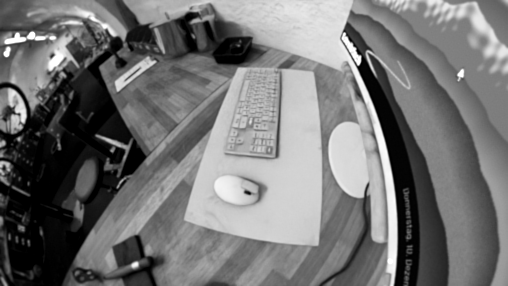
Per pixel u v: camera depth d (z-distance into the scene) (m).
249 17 0.613
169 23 0.558
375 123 0.199
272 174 0.343
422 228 0.079
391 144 0.156
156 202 0.328
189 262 0.252
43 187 1.254
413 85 0.119
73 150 1.625
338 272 0.211
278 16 0.533
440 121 0.082
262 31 0.655
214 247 0.270
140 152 1.433
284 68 0.554
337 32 0.447
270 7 0.511
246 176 0.347
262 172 0.348
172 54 0.700
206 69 0.606
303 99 0.455
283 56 0.605
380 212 0.148
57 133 0.689
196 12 0.628
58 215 0.781
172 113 0.485
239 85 0.517
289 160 0.357
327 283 0.206
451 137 0.068
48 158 1.662
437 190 0.076
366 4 0.193
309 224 0.277
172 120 0.468
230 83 0.532
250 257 0.255
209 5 0.626
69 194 1.183
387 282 0.087
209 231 0.288
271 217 0.294
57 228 0.882
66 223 0.877
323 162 0.347
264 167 0.354
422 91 0.105
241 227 0.288
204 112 0.468
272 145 0.365
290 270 0.233
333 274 0.214
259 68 0.563
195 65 0.641
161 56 0.785
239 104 0.446
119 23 1.662
